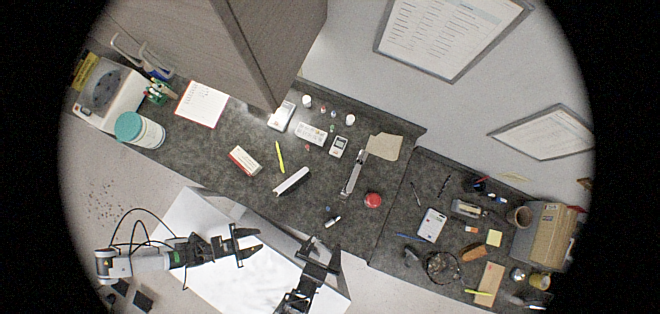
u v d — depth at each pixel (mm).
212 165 1010
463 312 1720
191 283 895
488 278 1075
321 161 1019
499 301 1064
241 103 1064
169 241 758
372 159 1023
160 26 313
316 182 1001
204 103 1059
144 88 1031
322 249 1669
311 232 963
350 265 1790
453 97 681
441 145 1043
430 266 1071
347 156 1024
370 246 955
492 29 410
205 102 1059
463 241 1123
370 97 904
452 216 1136
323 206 983
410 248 1083
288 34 417
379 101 904
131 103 993
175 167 1006
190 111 1051
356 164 903
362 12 526
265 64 385
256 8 288
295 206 982
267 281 904
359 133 1044
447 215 1147
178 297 1717
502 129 698
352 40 636
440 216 1126
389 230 1131
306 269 619
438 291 1077
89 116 892
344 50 694
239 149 968
